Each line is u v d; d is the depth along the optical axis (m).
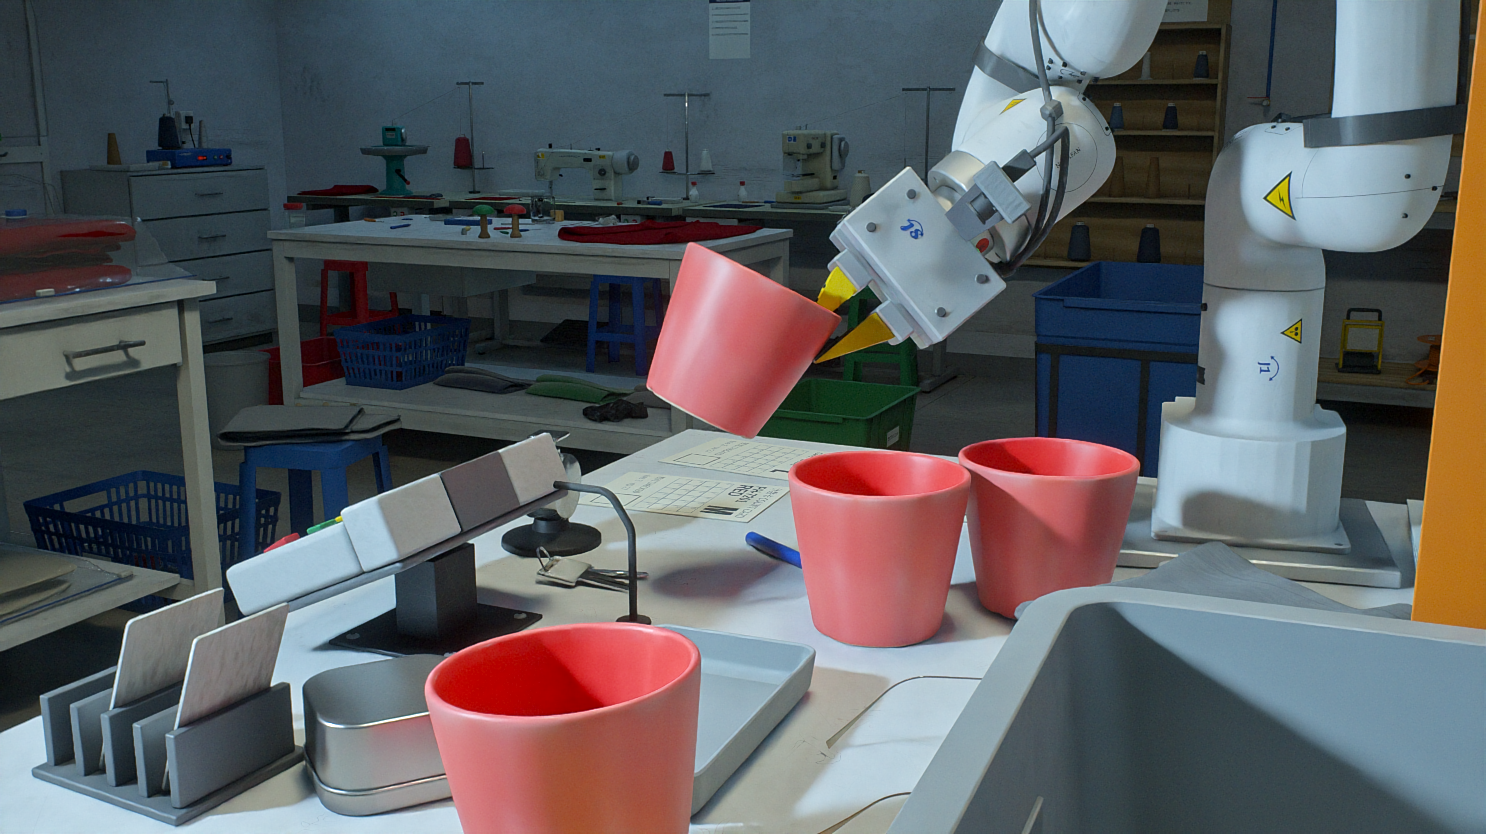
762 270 6.813
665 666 0.583
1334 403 5.837
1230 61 5.756
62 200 6.642
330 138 7.747
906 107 6.360
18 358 2.563
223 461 4.946
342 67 7.621
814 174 6.375
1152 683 0.502
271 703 0.675
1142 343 3.621
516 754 0.504
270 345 7.293
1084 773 0.503
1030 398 5.976
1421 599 0.543
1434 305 5.615
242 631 0.642
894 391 4.855
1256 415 0.983
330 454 3.180
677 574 0.965
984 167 0.826
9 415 5.674
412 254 4.649
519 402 4.834
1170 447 1.016
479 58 7.249
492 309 7.517
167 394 6.077
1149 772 0.506
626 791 0.516
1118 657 0.505
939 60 6.256
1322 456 0.973
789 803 0.650
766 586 0.941
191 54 7.251
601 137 7.041
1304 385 0.983
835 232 0.905
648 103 6.896
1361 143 0.851
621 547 1.023
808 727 0.729
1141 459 3.687
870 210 0.887
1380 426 5.456
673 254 4.232
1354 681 0.477
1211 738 0.497
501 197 6.961
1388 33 0.834
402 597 0.841
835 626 0.838
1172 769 0.503
